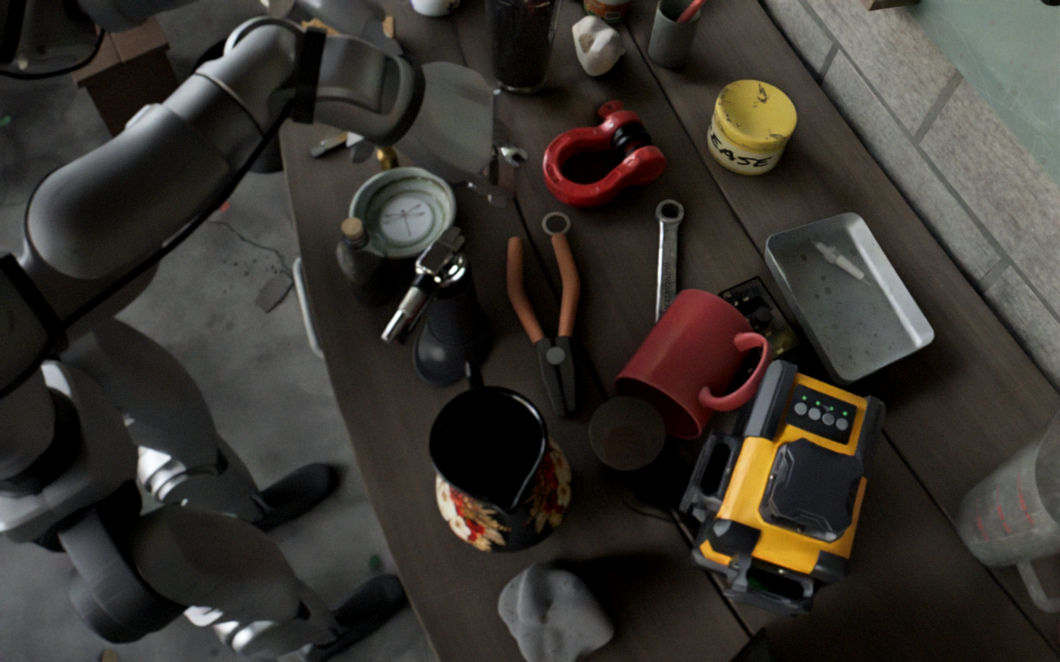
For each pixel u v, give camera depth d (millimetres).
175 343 797
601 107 673
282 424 840
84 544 266
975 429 647
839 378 597
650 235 630
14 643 387
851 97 889
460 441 339
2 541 447
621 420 491
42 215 174
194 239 921
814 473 410
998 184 749
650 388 514
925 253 782
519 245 539
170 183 230
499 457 418
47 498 248
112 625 259
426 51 628
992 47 691
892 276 709
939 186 813
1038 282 739
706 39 854
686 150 721
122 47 822
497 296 511
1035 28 651
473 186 460
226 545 375
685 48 780
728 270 647
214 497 572
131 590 276
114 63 797
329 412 903
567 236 583
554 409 470
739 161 719
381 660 699
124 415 400
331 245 454
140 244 213
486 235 541
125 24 319
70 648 435
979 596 523
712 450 429
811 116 849
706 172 715
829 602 469
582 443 468
